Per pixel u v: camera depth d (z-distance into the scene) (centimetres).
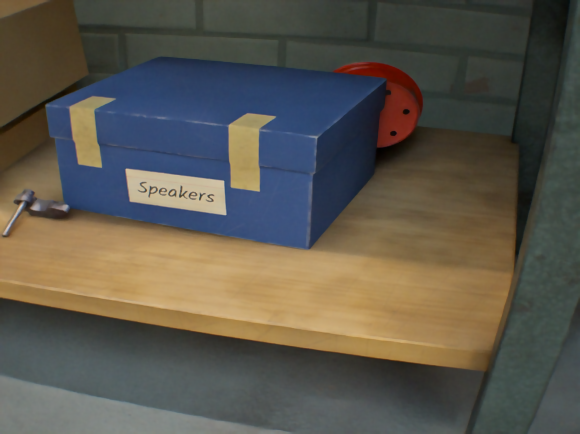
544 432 68.2
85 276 61.1
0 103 74.9
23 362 77.1
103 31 106.5
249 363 78.6
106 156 67.5
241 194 64.9
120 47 107.4
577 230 42.2
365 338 54.4
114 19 104.6
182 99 67.5
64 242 66.3
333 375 76.9
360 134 72.2
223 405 72.1
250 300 58.4
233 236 67.8
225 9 100.1
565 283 44.4
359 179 76.2
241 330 56.7
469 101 99.9
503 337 47.8
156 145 64.7
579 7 35.1
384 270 63.0
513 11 91.4
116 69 109.6
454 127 102.3
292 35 100.1
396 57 98.6
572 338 82.9
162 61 80.3
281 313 56.9
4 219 70.2
